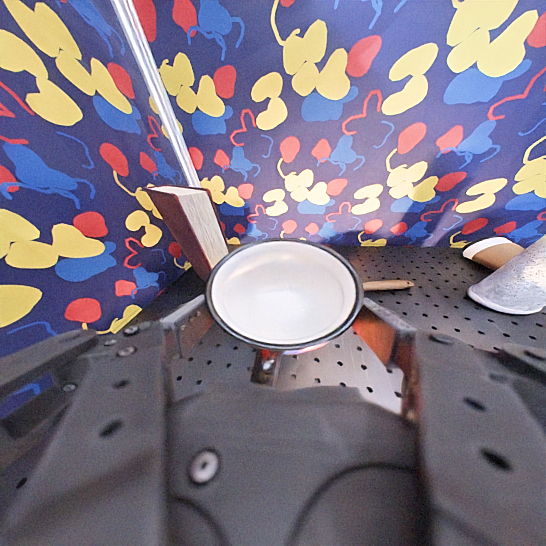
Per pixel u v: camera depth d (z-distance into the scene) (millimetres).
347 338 225
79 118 199
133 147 261
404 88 242
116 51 229
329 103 266
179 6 222
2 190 153
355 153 307
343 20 210
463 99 241
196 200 175
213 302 87
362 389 175
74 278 206
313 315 150
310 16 212
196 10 223
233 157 345
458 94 238
